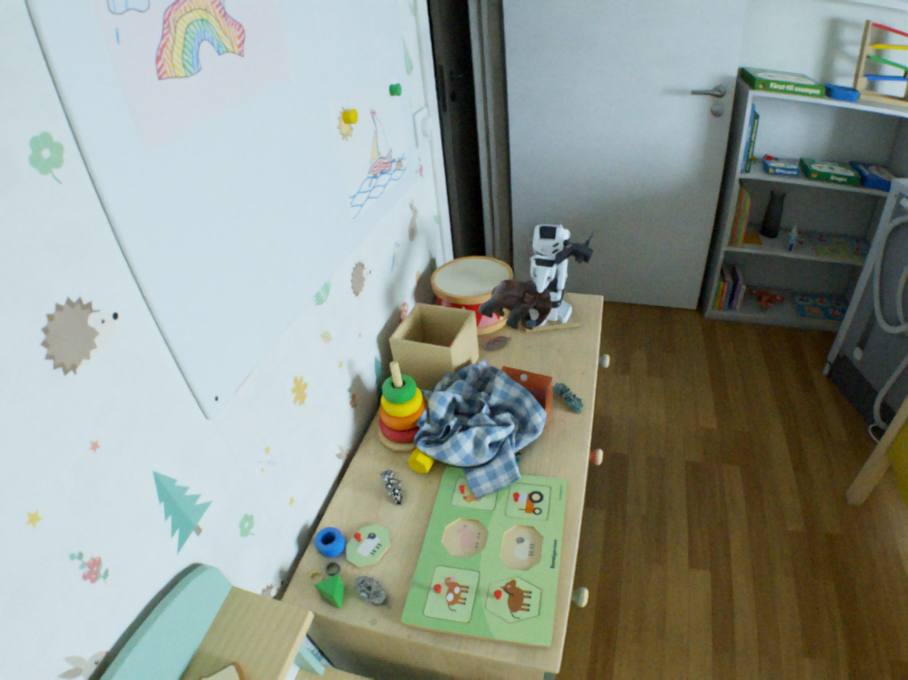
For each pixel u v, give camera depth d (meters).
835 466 1.581
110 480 0.454
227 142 0.553
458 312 1.110
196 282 0.539
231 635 0.559
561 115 1.960
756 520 1.473
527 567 0.766
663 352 2.142
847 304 2.195
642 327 2.289
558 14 1.712
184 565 0.563
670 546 1.449
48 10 0.309
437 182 1.306
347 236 0.872
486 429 0.913
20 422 0.356
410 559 0.798
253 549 0.703
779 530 1.432
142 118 0.429
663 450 1.737
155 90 0.436
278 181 0.661
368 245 0.983
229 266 0.590
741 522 1.476
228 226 0.578
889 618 1.144
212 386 0.583
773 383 1.932
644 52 1.717
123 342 0.461
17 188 0.330
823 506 1.469
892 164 1.769
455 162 2.417
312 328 0.817
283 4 0.598
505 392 0.962
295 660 0.753
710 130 1.829
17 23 0.296
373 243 1.004
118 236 0.433
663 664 1.182
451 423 0.923
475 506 0.858
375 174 0.946
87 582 0.424
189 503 0.570
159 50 0.429
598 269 2.362
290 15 0.618
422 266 1.296
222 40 0.509
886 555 1.292
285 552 0.790
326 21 0.704
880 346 1.583
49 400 0.383
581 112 1.931
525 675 0.696
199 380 0.560
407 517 0.862
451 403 0.998
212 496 0.611
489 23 1.841
